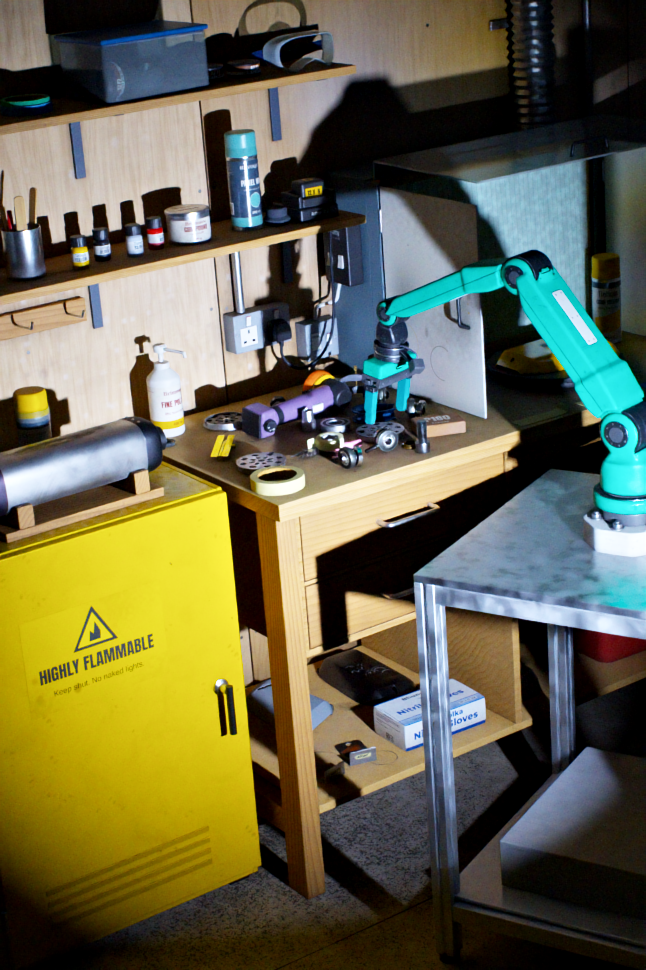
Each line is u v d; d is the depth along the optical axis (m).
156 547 3.655
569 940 3.537
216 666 3.811
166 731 3.780
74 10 3.798
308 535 3.719
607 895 3.566
